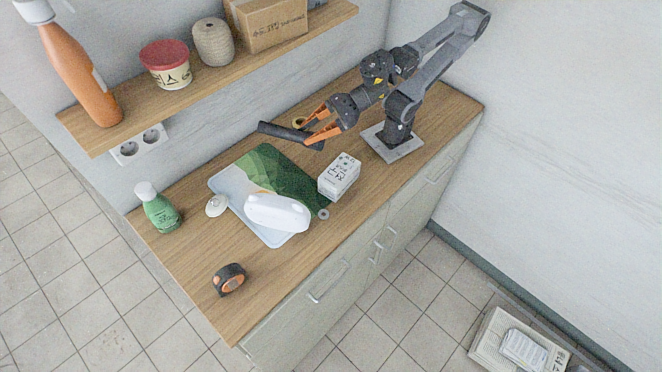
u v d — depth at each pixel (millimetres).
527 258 1450
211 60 682
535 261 1428
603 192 1049
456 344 1529
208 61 686
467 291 1666
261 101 992
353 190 931
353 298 1450
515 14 926
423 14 1117
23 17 457
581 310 1409
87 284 1619
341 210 895
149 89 655
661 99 814
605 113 916
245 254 816
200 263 800
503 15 949
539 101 1021
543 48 928
